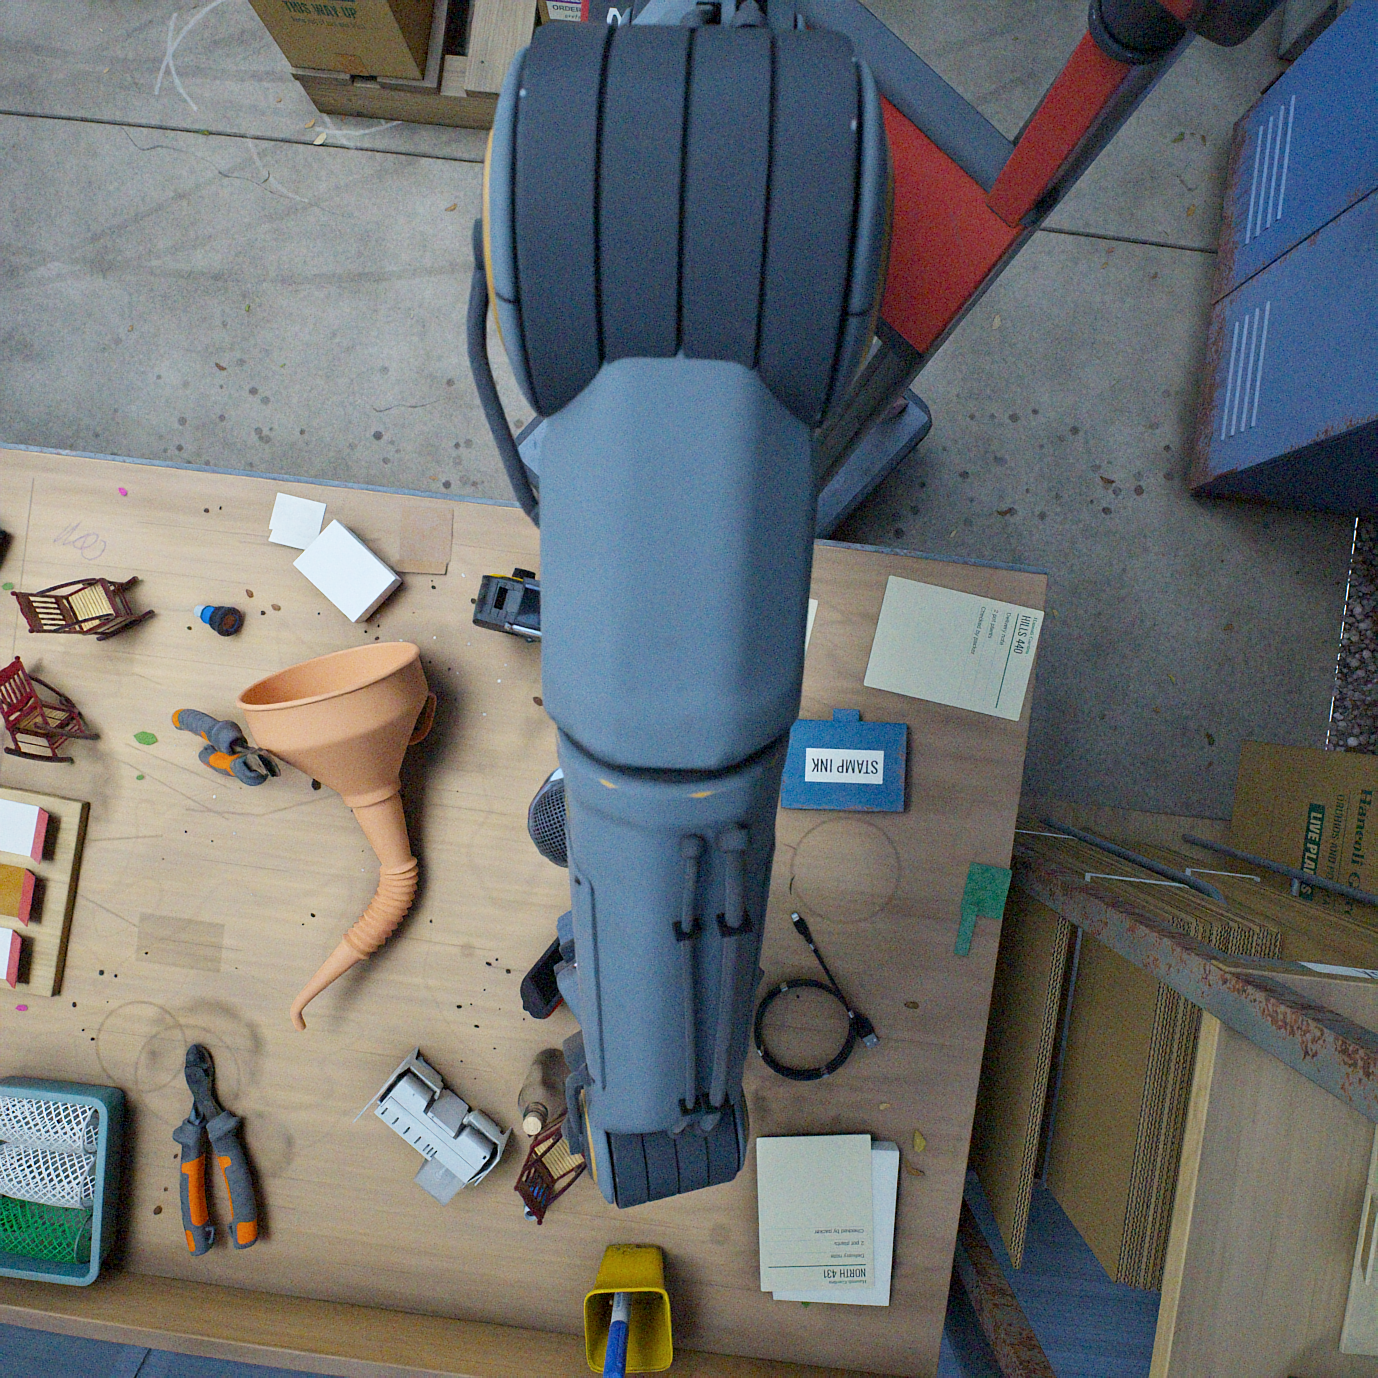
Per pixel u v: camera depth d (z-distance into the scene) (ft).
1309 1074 1.526
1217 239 5.346
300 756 2.050
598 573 0.745
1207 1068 1.820
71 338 5.406
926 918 2.463
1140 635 5.387
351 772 2.140
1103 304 5.358
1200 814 5.401
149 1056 2.485
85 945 2.482
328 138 5.376
